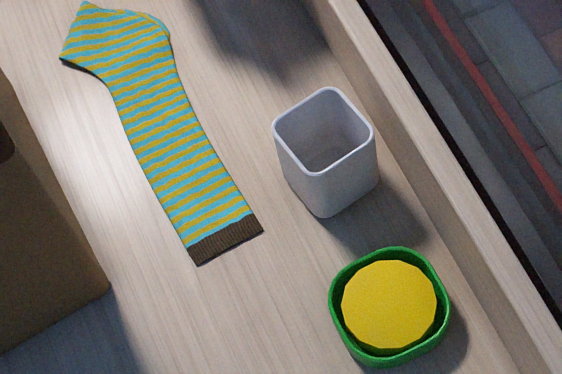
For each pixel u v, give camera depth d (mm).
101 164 798
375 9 1229
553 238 1085
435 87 1175
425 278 721
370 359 695
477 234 668
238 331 731
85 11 850
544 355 630
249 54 838
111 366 722
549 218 1095
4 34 862
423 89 1175
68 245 668
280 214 771
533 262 1073
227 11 860
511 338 686
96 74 832
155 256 760
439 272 745
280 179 784
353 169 727
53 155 804
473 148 1137
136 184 788
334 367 716
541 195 1108
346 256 754
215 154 795
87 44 841
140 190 786
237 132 805
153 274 753
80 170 796
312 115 751
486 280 681
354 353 701
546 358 629
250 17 856
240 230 764
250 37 846
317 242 760
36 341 733
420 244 755
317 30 846
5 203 597
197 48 844
